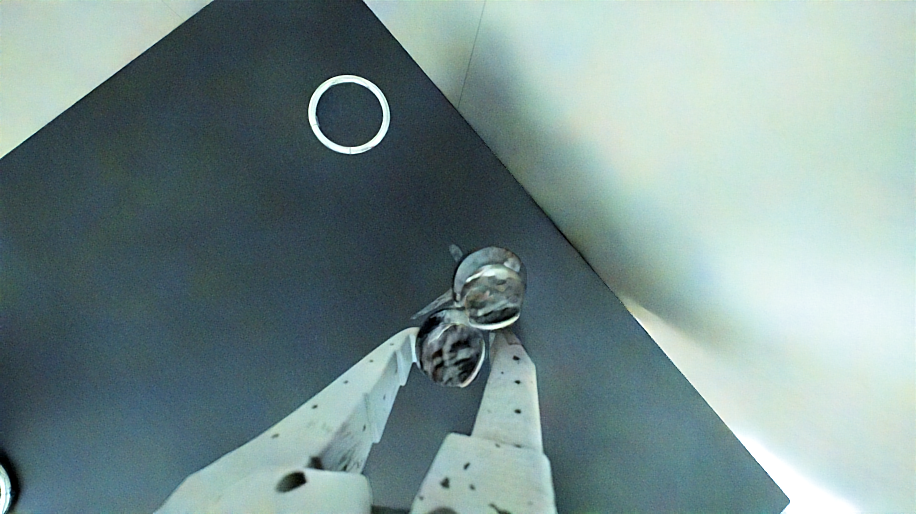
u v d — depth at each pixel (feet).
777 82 0.348
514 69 0.718
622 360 0.561
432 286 0.524
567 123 0.704
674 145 0.517
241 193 0.491
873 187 0.347
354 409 0.251
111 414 0.470
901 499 0.715
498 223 0.537
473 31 0.739
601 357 0.557
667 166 0.562
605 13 0.450
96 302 0.468
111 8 1.240
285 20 0.500
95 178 0.469
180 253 0.481
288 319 0.498
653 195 0.647
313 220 0.503
